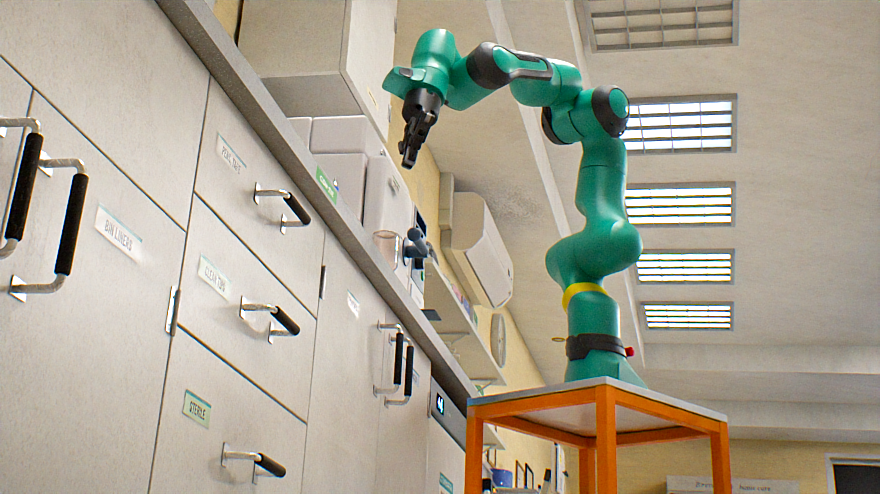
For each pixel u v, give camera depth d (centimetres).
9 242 93.2
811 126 585.5
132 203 122.7
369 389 205.3
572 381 238.4
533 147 543.1
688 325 872.0
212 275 141.6
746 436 999.5
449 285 468.6
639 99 574.4
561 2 467.9
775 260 749.4
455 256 568.3
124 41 123.0
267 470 145.3
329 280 186.6
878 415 945.8
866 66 530.2
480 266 580.7
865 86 546.0
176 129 134.2
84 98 114.2
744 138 603.6
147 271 125.1
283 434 162.4
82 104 113.7
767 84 552.6
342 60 307.8
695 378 931.7
